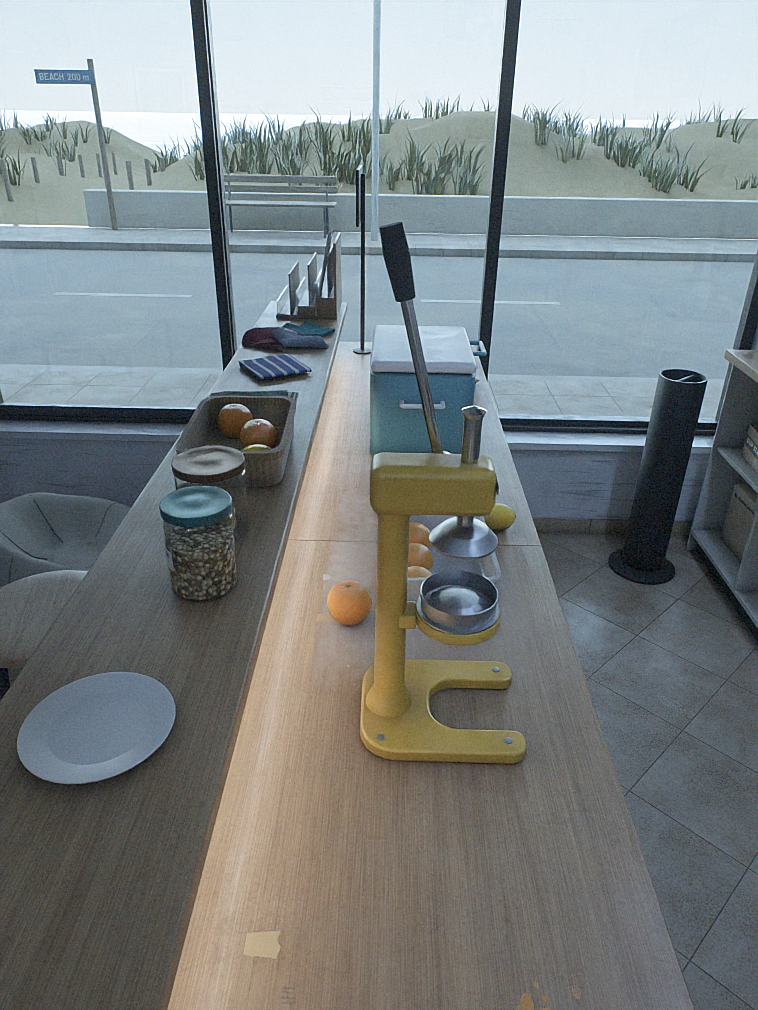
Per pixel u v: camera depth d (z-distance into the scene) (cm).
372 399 180.3
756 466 273.4
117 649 95.7
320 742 101.7
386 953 76.3
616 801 93.6
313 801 93.0
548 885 83.3
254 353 213.4
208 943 76.9
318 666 115.6
